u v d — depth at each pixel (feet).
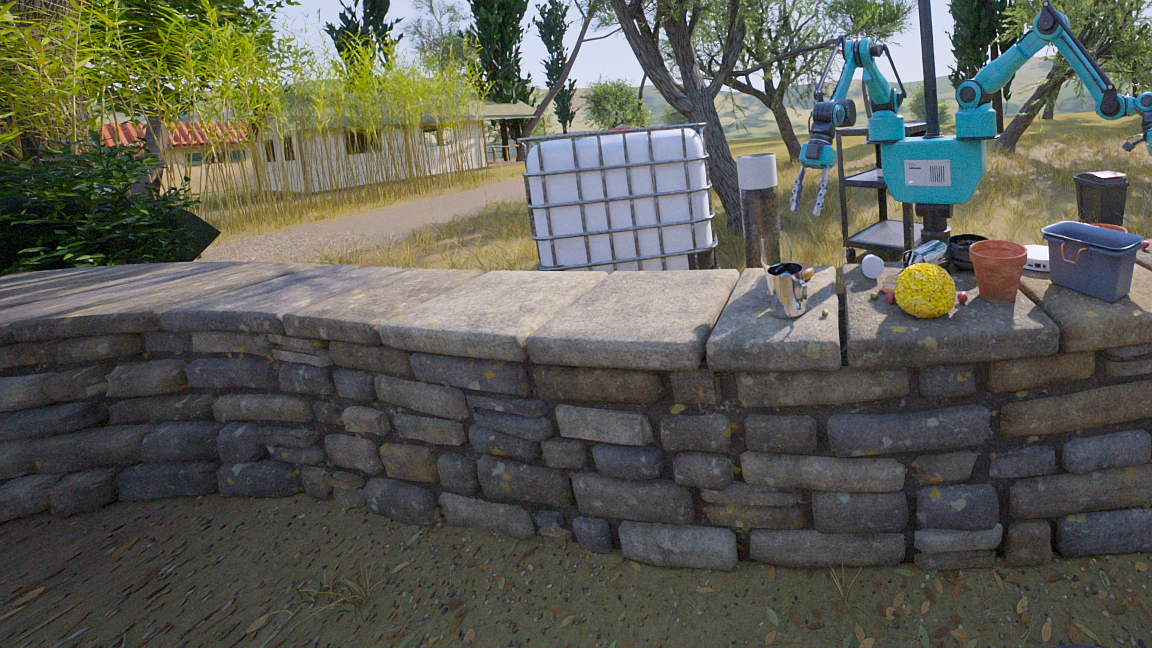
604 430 3.065
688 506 3.058
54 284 4.705
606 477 3.151
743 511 3.030
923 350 2.672
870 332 2.796
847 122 3.791
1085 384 2.737
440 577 2.904
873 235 10.515
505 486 3.213
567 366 3.126
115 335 3.611
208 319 3.393
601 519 3.244
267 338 3.459
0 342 3.649
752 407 2.935
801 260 10.392
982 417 2.717
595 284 4.136
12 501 3.880
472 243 13.861
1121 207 10.219
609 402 3.117
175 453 3.666
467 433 3.319
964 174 4.922
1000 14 43.160
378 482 3.469
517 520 3.272
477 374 3.151
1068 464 2.720
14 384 3.804
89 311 3.659
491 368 3.126
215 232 7.561
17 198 5.939
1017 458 2.773
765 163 7.991
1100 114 3.828
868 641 2.434
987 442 2.845
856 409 2.918
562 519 3.270
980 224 11.810
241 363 3.554
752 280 3.907
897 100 5.404
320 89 23.100
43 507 3.898
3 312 3.935
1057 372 2.674
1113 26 21.036
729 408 3.015
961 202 4.964
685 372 2.984
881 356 2.705
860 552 2.946
